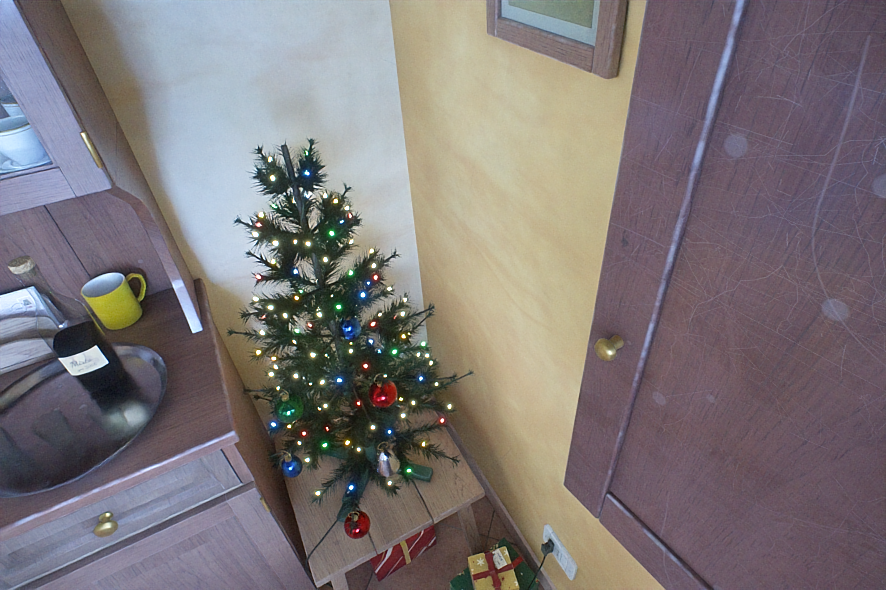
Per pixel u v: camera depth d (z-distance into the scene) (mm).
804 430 337
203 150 1036
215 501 939
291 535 1195
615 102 580
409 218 1385
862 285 272
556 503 1155
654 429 466
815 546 369
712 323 364
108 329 1049
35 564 826
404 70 1103
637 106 333
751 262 319
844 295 281
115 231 1027
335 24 1027
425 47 972
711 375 384
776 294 314
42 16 647
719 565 468
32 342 958
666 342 409
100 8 837
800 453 347
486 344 1214
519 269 932
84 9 828
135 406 885
